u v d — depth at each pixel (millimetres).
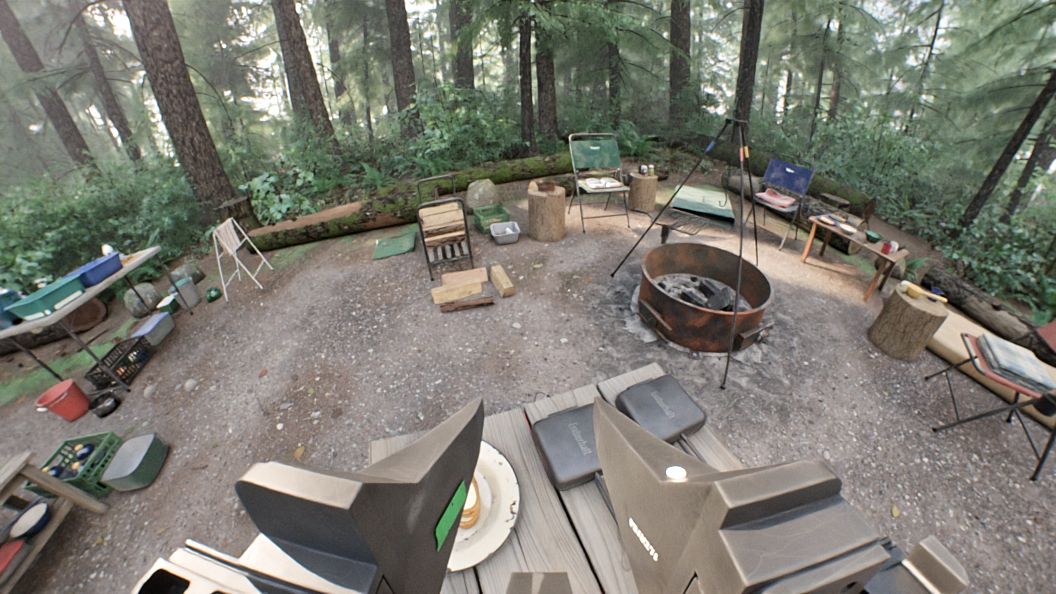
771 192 2853
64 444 790
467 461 94
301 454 1196
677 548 51
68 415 1037
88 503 670
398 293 2370
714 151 6857
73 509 689
